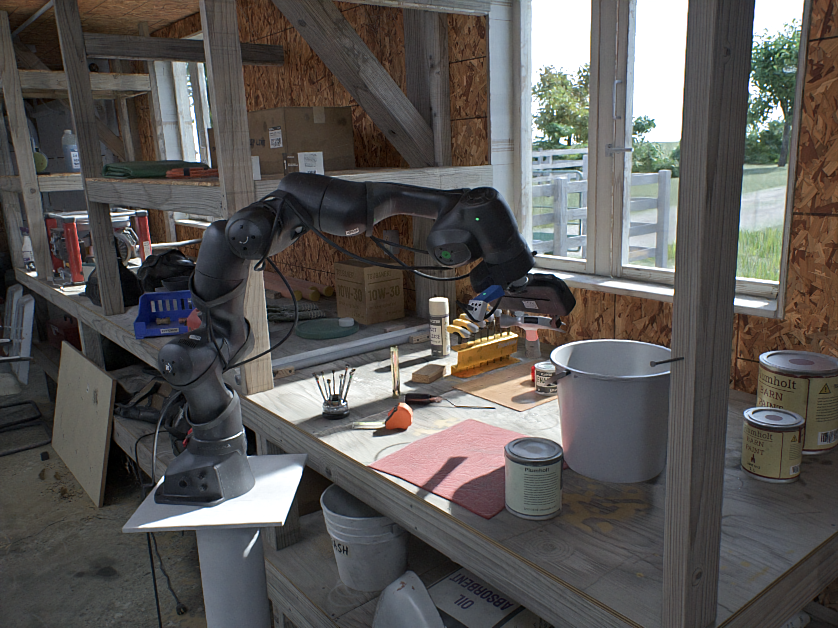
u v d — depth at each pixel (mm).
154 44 3239
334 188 1363
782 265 1832
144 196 2554
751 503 1381
